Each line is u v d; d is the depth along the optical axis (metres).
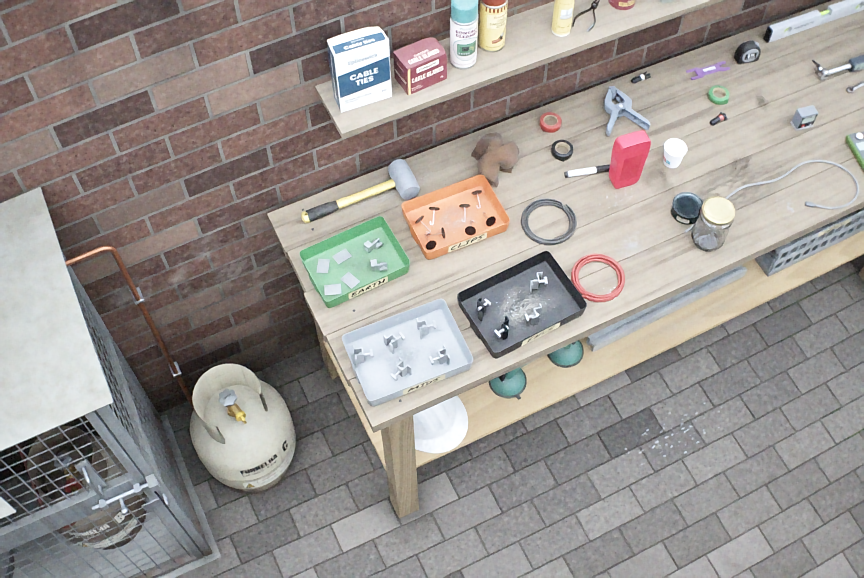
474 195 2.633
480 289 2.471
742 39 2.931
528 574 3.000
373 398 2.339
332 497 3.130
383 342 2.414
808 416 3.253
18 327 2.026
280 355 3.340
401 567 3.015
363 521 3.090
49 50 1.908
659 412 3.268
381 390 2.349
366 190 2.609
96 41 1.949
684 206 2.579
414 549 3.044
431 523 3.086
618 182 2.616
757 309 3.464
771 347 3.387
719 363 3.358
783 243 2.586
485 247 2.552
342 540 3.059
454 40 2.311
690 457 3.187
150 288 2.705
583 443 3.216
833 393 3.296
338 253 2.536
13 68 1.899
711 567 3.001
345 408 3.289
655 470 3.167
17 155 2.089
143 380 3.067
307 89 2.362
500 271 2.516
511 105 2.794
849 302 3.475
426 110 2.638
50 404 1.955
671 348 3.389
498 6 2.284
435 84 2.360
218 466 2.887
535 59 2.400
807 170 2.676
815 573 2.983
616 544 3.044
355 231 2.548
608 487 3.139
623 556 3.024
